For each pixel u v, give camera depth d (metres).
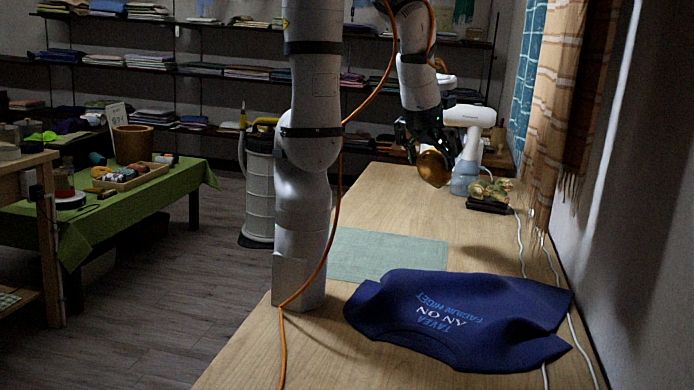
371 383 0.745
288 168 0.903
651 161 0.778
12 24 4.859
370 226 1.341
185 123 4.385
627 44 0.970
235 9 4.386
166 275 2.774
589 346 0.875
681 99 0.697
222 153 4.752
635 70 0.905
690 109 0.665
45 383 1.901
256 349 0.803
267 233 3.206
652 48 0.833
